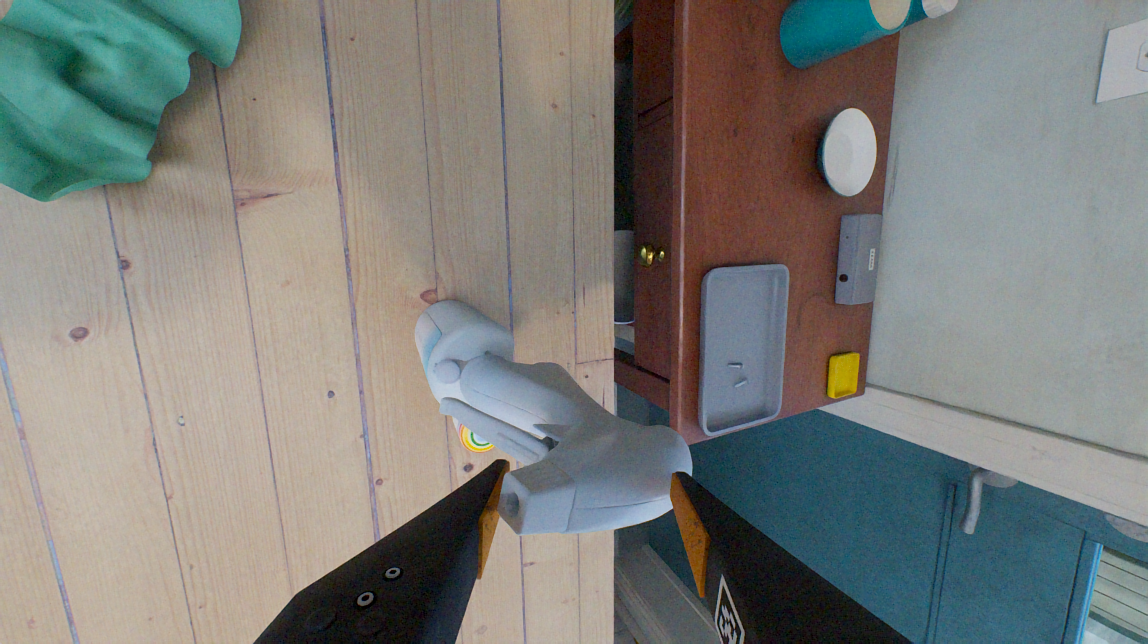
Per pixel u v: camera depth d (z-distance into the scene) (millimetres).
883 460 807
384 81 328
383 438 367
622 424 169
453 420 372
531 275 404
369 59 322
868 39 413
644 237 565
